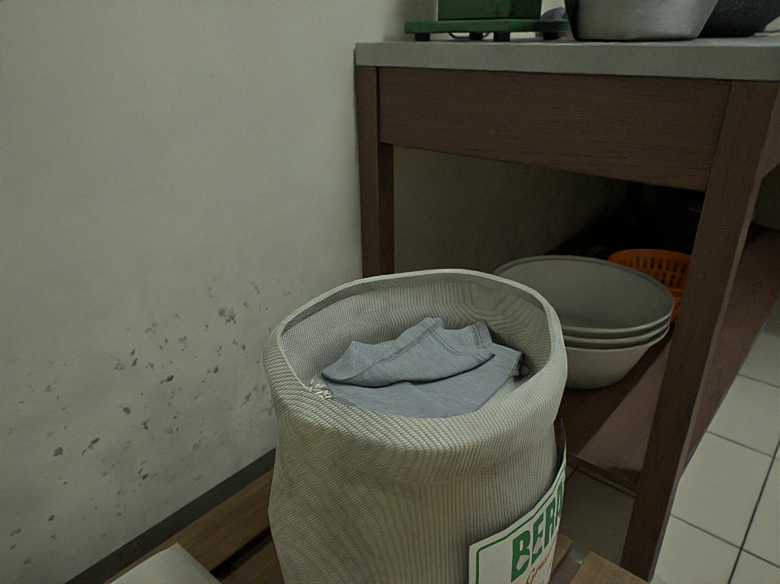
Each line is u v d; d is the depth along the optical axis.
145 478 0.836
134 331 0.759
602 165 0.716
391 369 0.689
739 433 1.238
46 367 0.684
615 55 0.658
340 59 0.902
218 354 0.877
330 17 0.864
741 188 0.617
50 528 0.744
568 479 1.117
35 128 0.607
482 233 1.398
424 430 0.476
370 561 0.544
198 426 0.885
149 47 0.674
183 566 0.725
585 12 0.743
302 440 0.528
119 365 0.756
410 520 0.522
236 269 0.859
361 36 0.922
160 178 0.728
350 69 0.924
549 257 1.238
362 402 0.644
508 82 0.763
